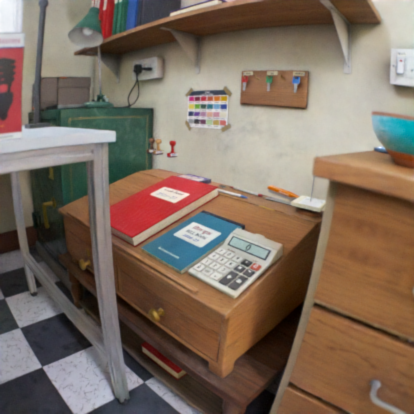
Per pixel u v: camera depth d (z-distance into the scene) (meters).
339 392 0.449
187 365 0.654
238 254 0.651
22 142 0.414
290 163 0.956
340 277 0.426
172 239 0.736
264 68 0.940
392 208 0.354
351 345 0.425
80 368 0.873
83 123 1.128
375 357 0.395
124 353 0.971
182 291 0.593
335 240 0.423
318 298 0.459
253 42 0.941
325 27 0.755
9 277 1.338
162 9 1.056
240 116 1.052
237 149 1.092
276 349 0.709
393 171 0.334
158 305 0.700
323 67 0.800
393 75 0.625
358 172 0.351
